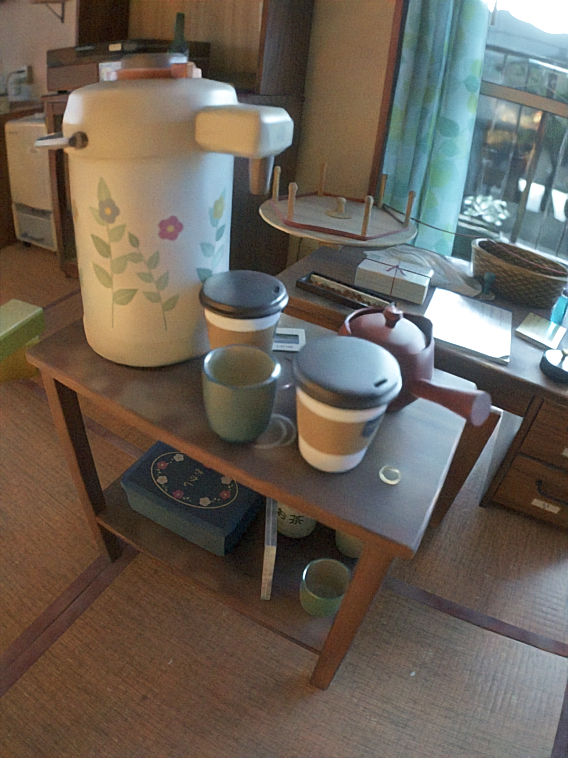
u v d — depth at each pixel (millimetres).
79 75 1124
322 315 908
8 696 535
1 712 510
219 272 506
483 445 628
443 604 775
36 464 937
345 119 1272
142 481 682
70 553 779
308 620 595
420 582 814
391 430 468
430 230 1331
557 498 832
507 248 1101
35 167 1569
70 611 684
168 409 460
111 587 740
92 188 397
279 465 416
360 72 1175
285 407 481
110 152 369
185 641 681
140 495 664
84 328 563
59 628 654
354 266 1075
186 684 619
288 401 490
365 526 370
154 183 395
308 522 686
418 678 656
